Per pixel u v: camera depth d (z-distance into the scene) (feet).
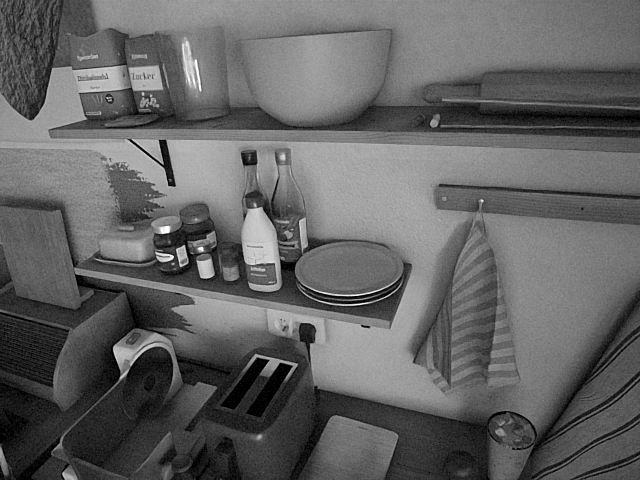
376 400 3.559
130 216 3.674
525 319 2.778
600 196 2.267
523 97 1.973
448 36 2.252
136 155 3.363
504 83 1.999
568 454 2.791
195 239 3.126
